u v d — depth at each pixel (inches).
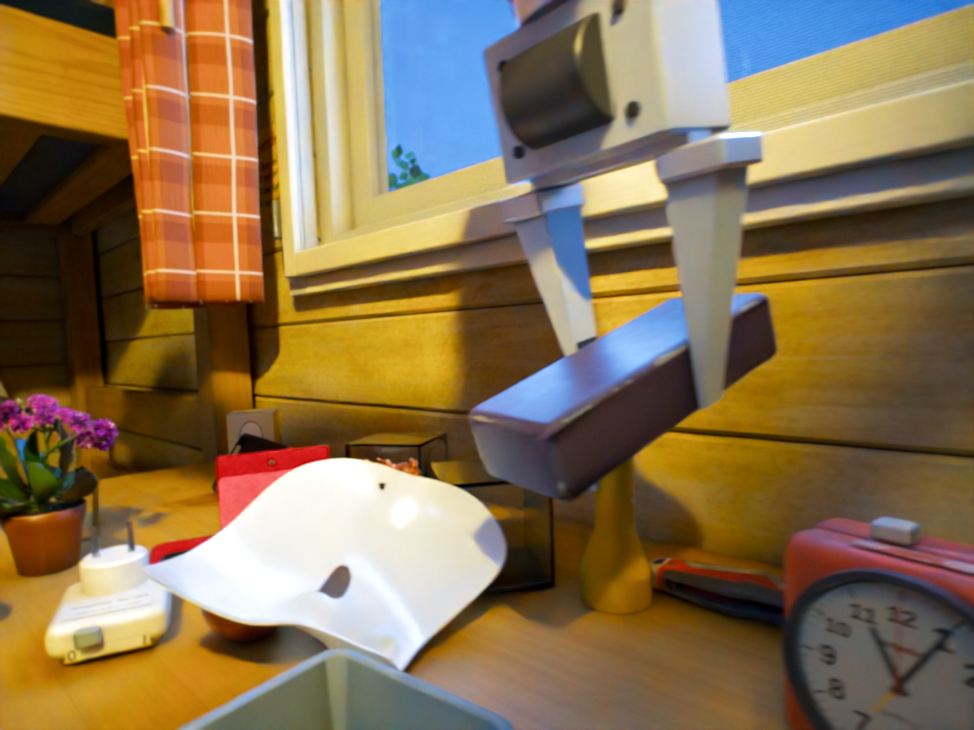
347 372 32.04
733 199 9.47
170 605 14.55
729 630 13.47
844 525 9.99
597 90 9.07
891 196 14.06
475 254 23.54
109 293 60.80
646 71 8.79
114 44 33.37
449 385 26.54
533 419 9.35
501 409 10.26
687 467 19.07
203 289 30.54
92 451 62.12
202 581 12.03
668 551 18.50
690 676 11.72
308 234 31.29
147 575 10.64
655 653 12.61
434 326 26.94
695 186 9.23
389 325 29.21
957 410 14.25
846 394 15.84
